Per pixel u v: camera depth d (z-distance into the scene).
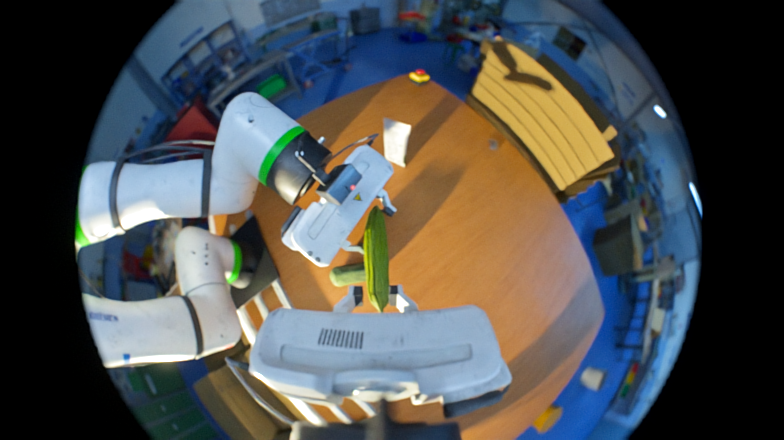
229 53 1.294
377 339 0.117
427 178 0.565
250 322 0.427
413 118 0.641
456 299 0.469
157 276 0.501
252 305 0.449
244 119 0.148
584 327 0.411
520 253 0.503
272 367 0.077
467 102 0.794
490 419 0.342
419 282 0.482
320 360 0.099
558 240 0.516
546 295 0.463
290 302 0.454
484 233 0.519
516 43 0.404
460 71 2.251
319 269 0.487
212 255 0.279
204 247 0.264
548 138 0.513
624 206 1.071
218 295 0.248
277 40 1.986
